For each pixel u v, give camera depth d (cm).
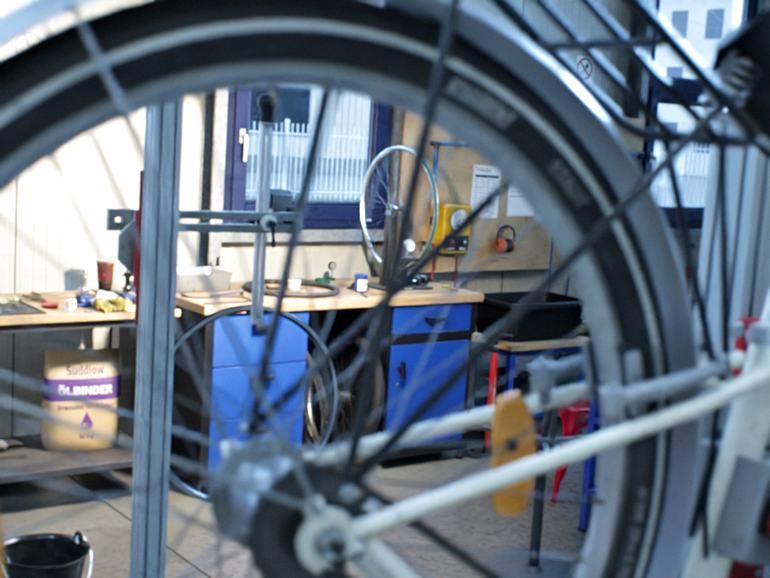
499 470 78.1
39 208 549.8
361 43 71.8
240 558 465.9
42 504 513.5
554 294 706.3
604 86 753.3
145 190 321.9
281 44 69.4
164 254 321.9
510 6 86.9
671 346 92.6
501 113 77.9
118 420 536.0
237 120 588.5
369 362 70.1
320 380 558.1
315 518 69.8
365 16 71.8
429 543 496.1
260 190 355.4
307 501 70.3
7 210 541.2
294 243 75.5
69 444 523.6
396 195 652.2
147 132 319.7
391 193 650.4
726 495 94.5
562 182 81.5
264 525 71.4
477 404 681.4
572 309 677.9
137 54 65.1
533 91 79.4
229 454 77.9
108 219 330.9
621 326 87.0
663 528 94.8
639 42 78.8
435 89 69.1
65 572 381.9
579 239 83.9
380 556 72.8
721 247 89.8
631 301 86.1
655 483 89.9
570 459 80.7
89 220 565.0
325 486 73.1
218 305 66.4
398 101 75.5
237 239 73.6
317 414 639.8
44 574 378.0
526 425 86.6
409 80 74.9
